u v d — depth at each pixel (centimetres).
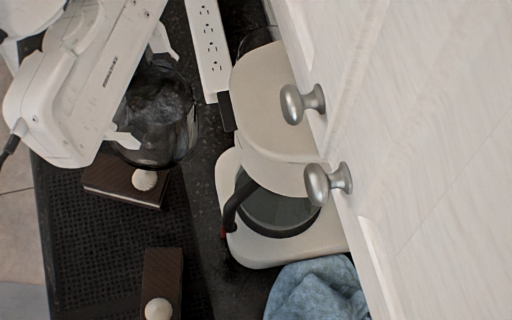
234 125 71.0
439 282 32.7
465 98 27.0
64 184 101.5
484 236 26.9
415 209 34.7
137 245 98.1
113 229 98.9
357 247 46.2
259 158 73.4
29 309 183.1
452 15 25.5
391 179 37.9
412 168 34.6
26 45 112.1
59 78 50.5
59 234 98.3
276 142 69.6
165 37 61.9
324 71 45.1
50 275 96.2
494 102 24.4
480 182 26.3
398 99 32.8
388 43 32.6
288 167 71.7
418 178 33.8
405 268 37.3
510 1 22.6
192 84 110.3
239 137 75.4
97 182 97.4
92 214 99.8
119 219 99.6
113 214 99.9
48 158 54.5
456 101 28.0
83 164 53.9
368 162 39.7
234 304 95.3
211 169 104.0
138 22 58.1
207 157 104.8
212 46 109.6
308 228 96.4
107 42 55.4
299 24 50.5
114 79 56.1
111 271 96.3
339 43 40.4
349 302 93.3
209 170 103.9
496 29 23.8
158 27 61.1
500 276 26.3
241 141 75.3
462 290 30.2
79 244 97.8
